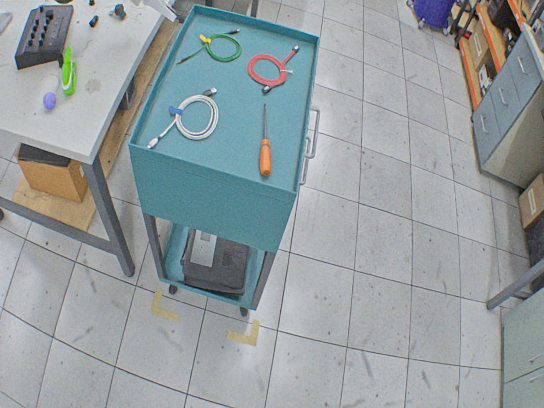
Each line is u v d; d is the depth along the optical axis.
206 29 1.008
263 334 1.458
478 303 1.667
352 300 1.580
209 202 0.875
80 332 1.318
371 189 1.849
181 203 0.904
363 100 2.118
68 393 1.200
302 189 1.780
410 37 2.527
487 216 1.921
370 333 1.526
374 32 2.453
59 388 1.198
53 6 0.908
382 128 2.047
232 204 0.861
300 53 1.022
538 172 1.880
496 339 1.592
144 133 0.823
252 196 0.821
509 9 2.015
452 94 2.331
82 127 0.784
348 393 1.400
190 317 1.437
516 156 1.849
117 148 1.497
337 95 2.094
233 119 0.879
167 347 1.368
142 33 0.945
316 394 1.382
